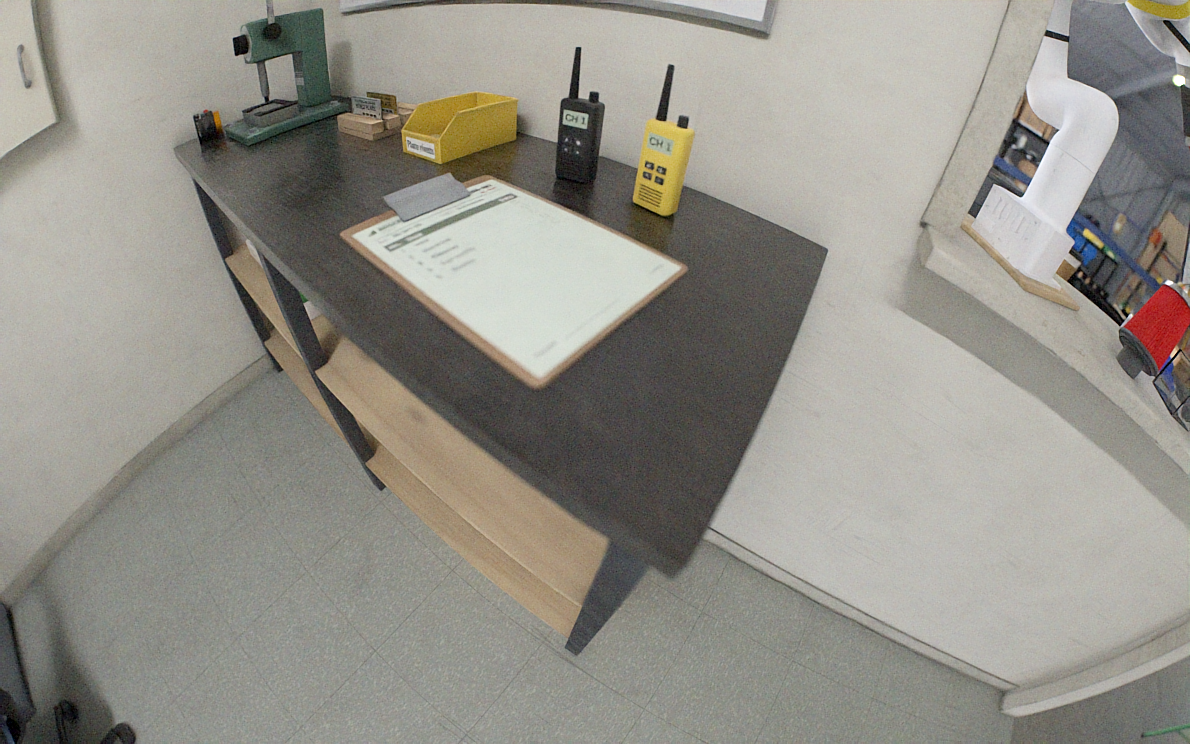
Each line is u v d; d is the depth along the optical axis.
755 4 0.390
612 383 0.310
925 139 0.378
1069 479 0.423
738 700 0.812
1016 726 0.617
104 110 0.468
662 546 0.227
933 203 0.406
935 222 0.416
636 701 0.805
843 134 0.439
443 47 0.691
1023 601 0.572
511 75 0.656
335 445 1.178
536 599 0.830
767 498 0.897
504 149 0.640
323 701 0.671
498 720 0.737
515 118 0.652
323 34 0.695
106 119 0.485
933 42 0.306
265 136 0.672
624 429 0.282
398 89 0.827
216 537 0.871
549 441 0.268
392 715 0.694
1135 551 0.343
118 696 0.425
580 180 0.556
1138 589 0.342
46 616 0.424
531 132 0.710
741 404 0.310
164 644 0.601
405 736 0.665
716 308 0.392
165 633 0.623
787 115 0.467
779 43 0.415
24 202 0.352
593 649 0.891
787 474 0.821
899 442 0.621
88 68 0.369
